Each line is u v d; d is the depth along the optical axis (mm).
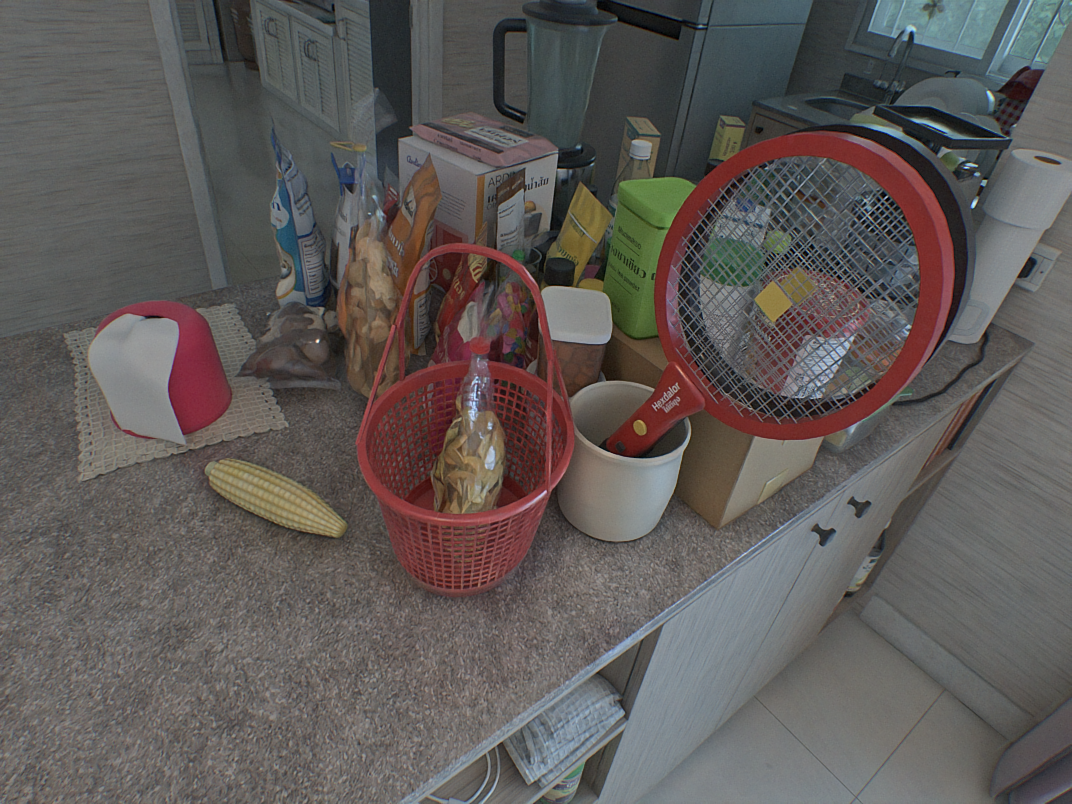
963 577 1506
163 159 2141
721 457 752
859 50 2722
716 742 1462
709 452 764
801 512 833
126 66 1951
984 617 1497
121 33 1902
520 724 620
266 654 616
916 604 1623
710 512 795
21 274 2067
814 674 1617
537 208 1131
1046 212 1049
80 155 1997
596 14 1093
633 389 779
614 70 2642
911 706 1577
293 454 819
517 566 708
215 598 655
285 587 673
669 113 2501
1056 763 1321
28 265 2066
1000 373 1204
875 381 523
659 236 740
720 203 565
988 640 1507
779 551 885
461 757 564
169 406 756
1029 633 1429
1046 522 1331
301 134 4186
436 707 594
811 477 886
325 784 536
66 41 1836
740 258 724
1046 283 1202
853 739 1500
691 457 790
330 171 3765
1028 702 1479
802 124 2392
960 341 1210
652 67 2495
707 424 752
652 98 2541
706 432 758
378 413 666
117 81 1956
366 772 546
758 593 941
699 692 1058
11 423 810
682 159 2635
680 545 771
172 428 779
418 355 1008
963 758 1491
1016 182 1049
